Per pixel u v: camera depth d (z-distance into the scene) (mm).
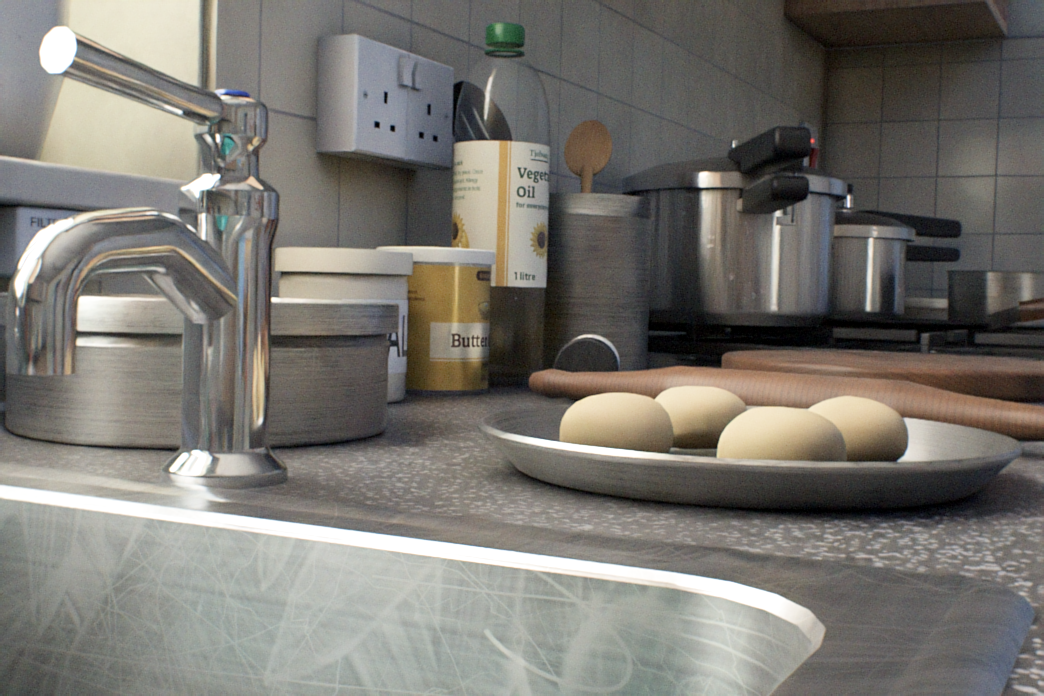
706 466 440
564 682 347
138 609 415
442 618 365
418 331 910
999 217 2229
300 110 952
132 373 570
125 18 891
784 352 978
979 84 2238
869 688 241
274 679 390
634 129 1541
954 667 251
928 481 455
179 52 871
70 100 916
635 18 1528
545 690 350
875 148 2320
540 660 351
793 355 930
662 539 396
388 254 821
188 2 866
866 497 452
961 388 794
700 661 329
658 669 336
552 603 350
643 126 1567
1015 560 379
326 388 605
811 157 2235
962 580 331
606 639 342
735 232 1296
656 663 336
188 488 443
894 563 370
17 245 702
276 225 486
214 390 474
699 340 1393
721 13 1813
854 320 1487
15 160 694
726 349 1275
